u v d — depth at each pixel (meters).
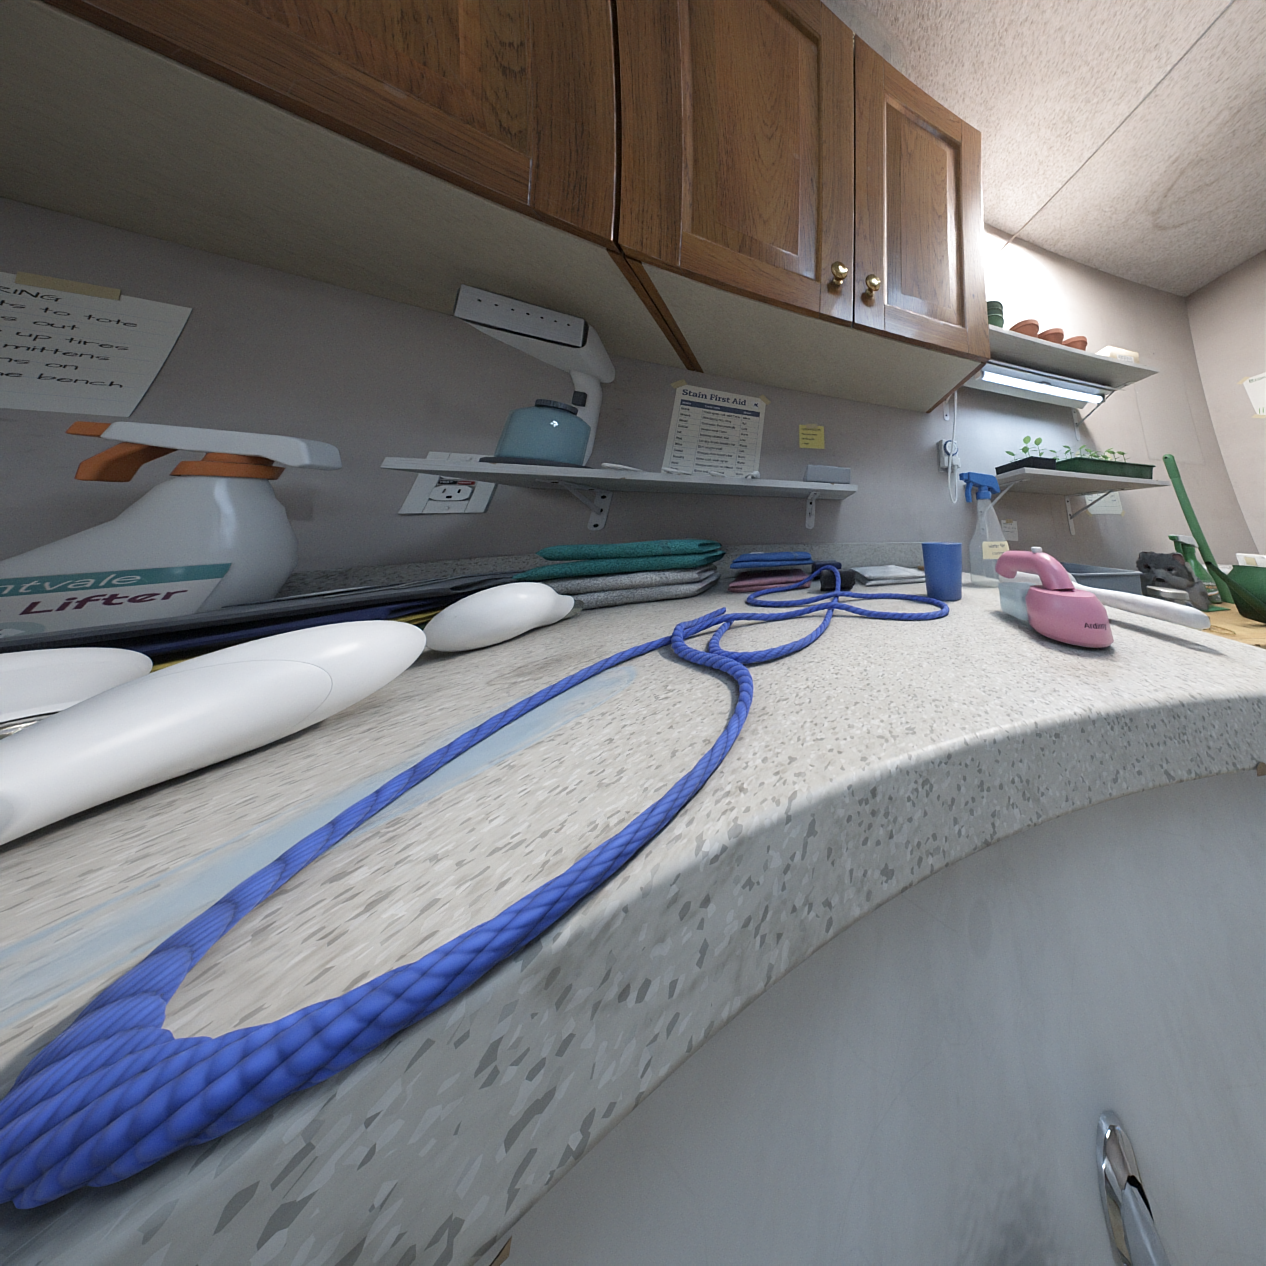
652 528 0.640
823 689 0.185
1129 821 0.195
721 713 0.167
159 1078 0.090
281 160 0.433
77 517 0.502
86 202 0.532
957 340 0.657
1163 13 0.939
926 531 0.880
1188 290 1.726
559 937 0.097
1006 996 0.155
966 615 0.345
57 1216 0.087
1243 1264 0.170
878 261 0.619
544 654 0.278
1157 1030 0.176
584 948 0.097
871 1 0.872
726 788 0.123
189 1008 0.107
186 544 0.442
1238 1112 0.182
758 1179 0.123
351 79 0.400
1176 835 0.204
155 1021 0.101
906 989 0.142
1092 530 1.144
